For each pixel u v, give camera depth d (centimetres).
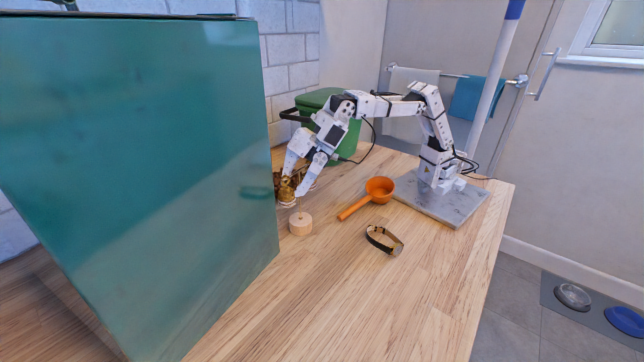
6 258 41.4
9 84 13.3
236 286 35.3
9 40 12.9
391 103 39.6
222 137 26.5
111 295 20.7
